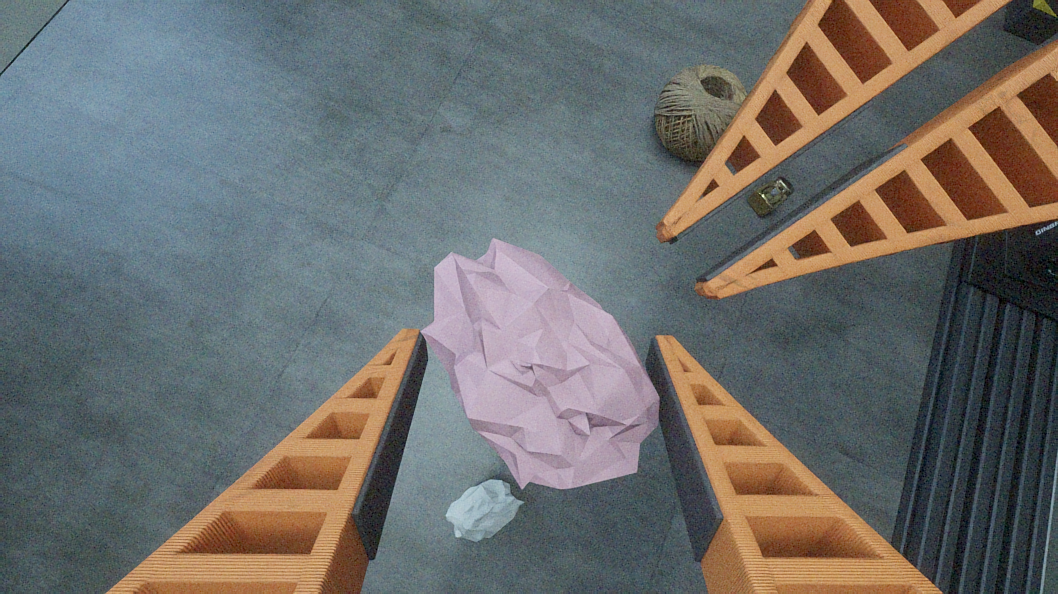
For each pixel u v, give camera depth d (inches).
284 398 15.20
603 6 20.08
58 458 14.24
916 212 3.43
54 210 16.02
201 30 18.15
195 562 2.22
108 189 16.35
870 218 3.34
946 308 17.68
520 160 17.99
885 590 2.33
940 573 14.50
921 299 18.03
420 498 14.84
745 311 17.29
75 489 14.08
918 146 3.25
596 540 14.98
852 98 3.30
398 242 16.79
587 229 17.54
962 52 21.19
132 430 14.60
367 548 2.74
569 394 3.27
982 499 15.17
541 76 18.97
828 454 16.29
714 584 2.68
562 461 3.35
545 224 17.44
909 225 3.58
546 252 17.18
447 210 17.24
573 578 14.66
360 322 16.00
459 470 15.13
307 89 17.94
